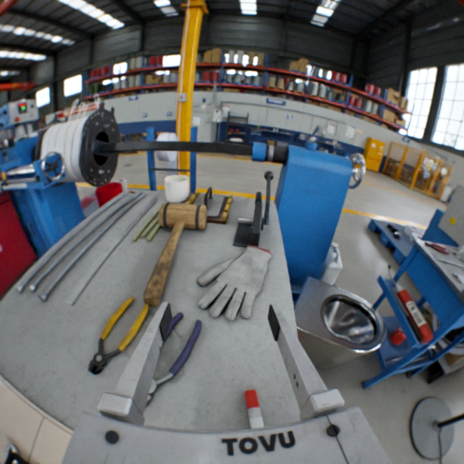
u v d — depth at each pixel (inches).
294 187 38.29
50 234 26.04
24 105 24.73
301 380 3.82
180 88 67.57
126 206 24.72
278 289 15.81
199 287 14.94
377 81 575.71
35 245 42.60
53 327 8.81
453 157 284.80
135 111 295.29
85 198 79.85
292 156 35.27
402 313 24.10
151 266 16.00
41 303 9.84
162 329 5.29
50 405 4.82
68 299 11.05
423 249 25.36
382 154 311.30
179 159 86.66
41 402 4.64
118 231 19.56
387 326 38.02
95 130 32.21
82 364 7.73
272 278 16.82
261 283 15.66
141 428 2.00
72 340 8.70
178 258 17.41
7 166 17.39
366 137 312.54
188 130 80.08
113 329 10.39
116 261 15.69
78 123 30.00
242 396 8.57
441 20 164.95
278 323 5.92
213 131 304.50
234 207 27.81
